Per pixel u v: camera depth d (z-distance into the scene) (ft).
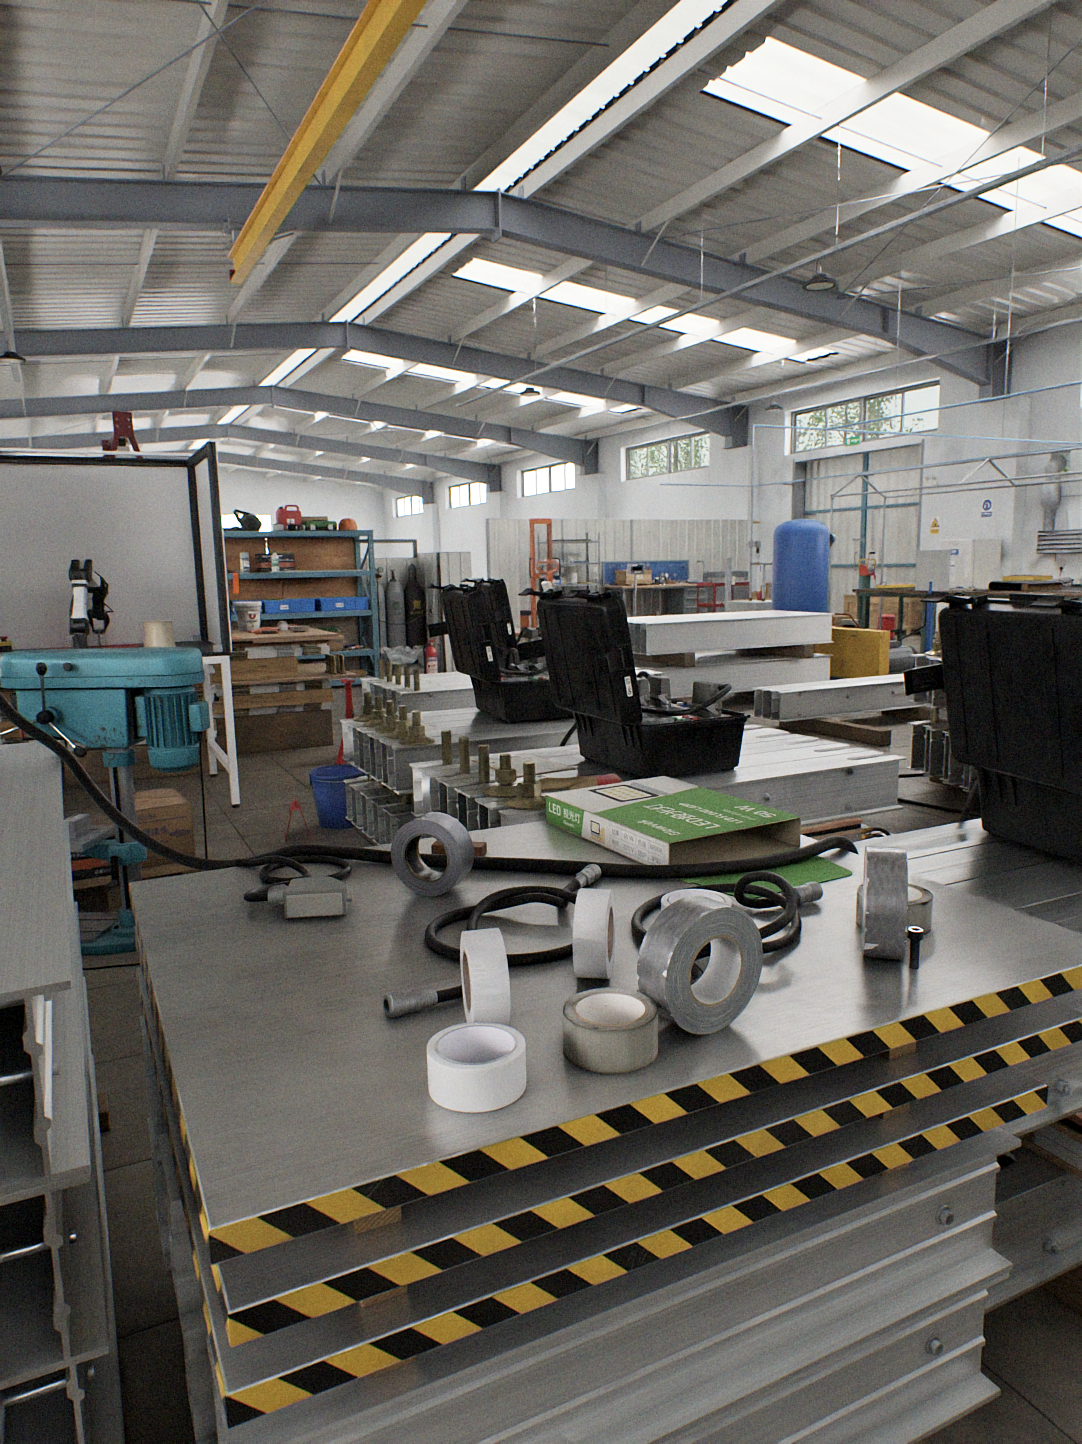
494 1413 3.266
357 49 18.603
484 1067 3.097
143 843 6.419
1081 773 6.500
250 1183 2.778
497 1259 3.172
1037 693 6.691
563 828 6.373
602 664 9.289
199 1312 4.099
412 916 4.863
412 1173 2.839
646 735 9.806
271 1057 3.491
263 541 32.659
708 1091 3.300
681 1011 3.500
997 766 7.230
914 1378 4.239
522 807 8.933
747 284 31.269
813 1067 3.506
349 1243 2.892
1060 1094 5.060
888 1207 4.027
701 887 5.018
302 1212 2.702
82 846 10.277
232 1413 2.687
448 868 5.090
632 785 6.730
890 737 21.093
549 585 49.481
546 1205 3.060
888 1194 3.848
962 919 4.672
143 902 5.150
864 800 10.865
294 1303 2.716
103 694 10.167
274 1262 2.819
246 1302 2.667
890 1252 4.074
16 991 2.955
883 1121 3.904
